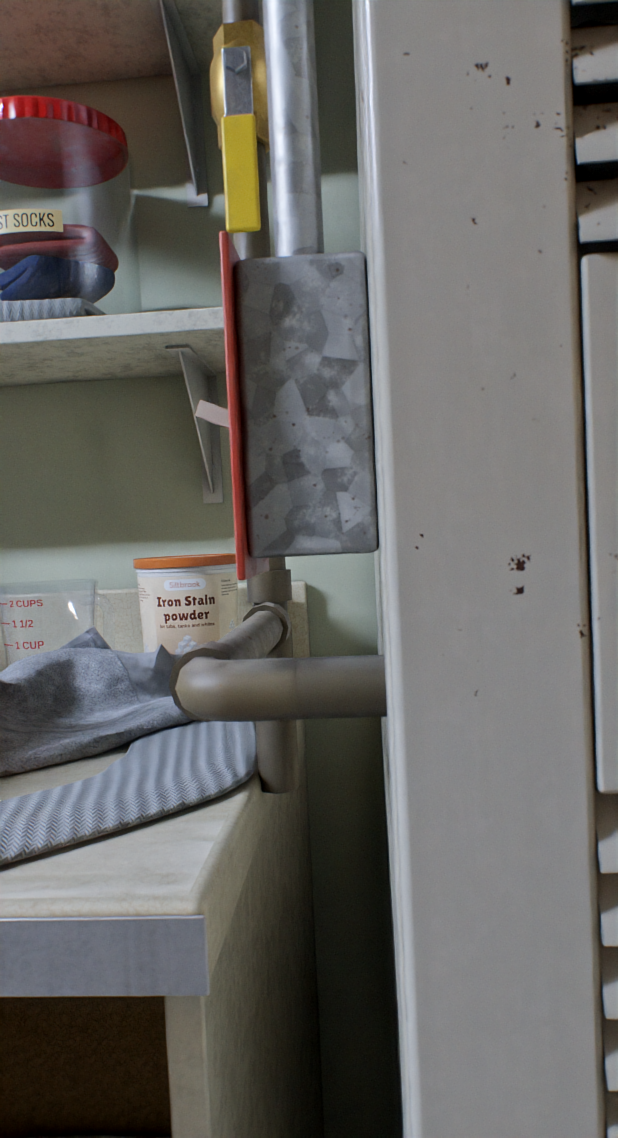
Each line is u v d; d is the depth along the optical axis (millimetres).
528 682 214
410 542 215
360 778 957
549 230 208
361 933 966
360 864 962
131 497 961
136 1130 986
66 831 411
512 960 218
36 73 915
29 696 675
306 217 304
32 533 972
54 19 822
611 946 222
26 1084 994
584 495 212
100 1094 988
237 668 291
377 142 211
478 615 215
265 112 491
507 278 210
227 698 287
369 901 964
